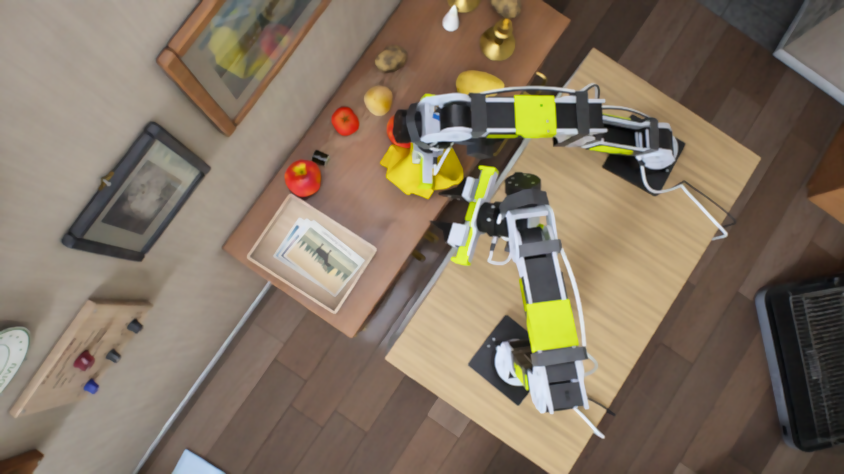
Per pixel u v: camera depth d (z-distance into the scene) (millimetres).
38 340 962
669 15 2474
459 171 1526
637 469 2274
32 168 703
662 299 1543
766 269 2376
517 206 1130
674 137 1504
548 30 1603
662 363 2320
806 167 2428
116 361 1217
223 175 1236
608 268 1546
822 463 2303
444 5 1599
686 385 2315
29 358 970
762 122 2441
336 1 1210
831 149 2402
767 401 2321
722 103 2443
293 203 1521
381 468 2237
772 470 2293
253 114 1183
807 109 2455
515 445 1490
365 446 2243
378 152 1549
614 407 2295
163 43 786
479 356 1494
